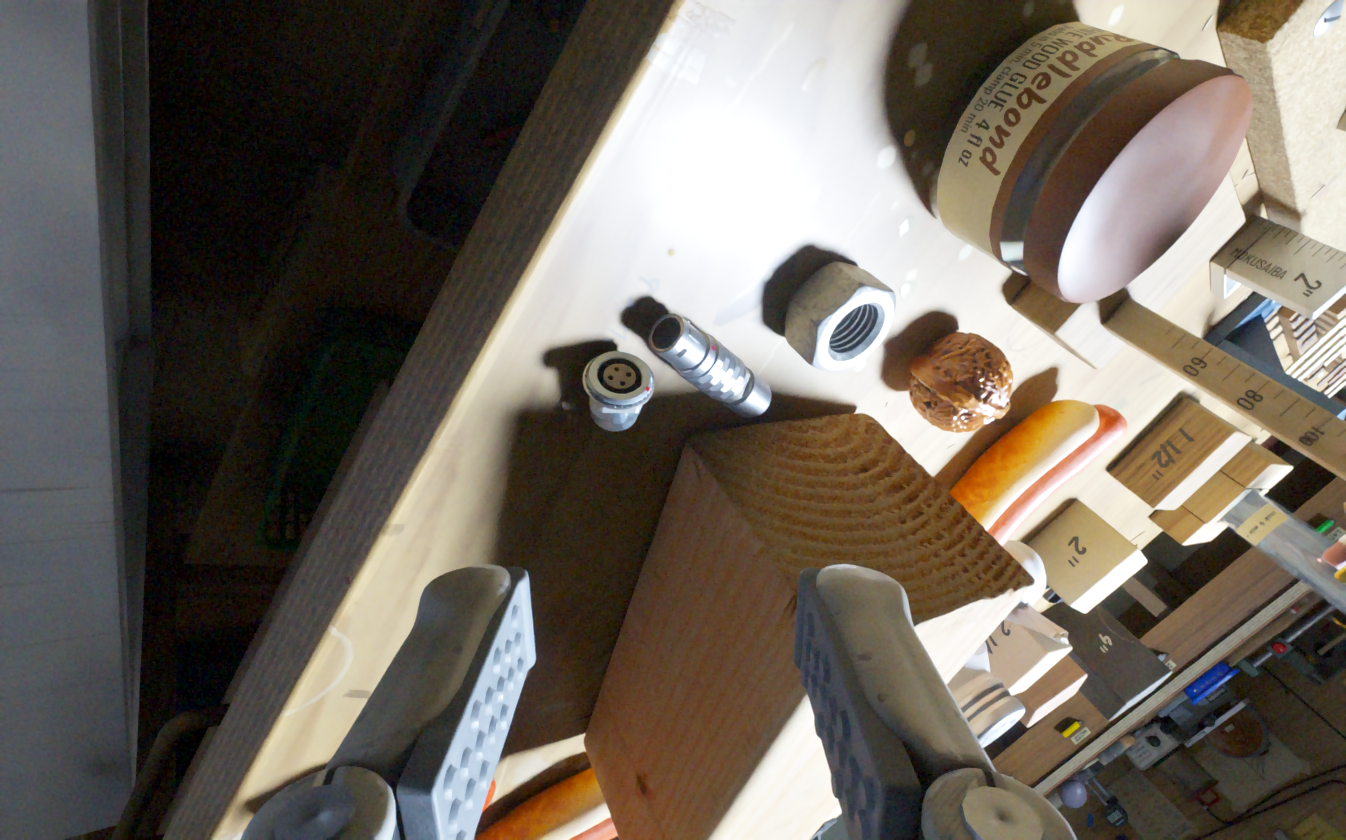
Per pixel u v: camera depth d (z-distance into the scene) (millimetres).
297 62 779
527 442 200
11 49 200
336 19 770
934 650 212
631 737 292
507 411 189
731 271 195
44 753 378
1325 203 320
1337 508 1435
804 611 92
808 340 209
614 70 151
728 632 217
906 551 211
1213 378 245
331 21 769
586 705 331
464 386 177
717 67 153
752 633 205
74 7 201
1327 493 1450
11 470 275
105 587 329
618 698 300
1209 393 248
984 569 215
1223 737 1692
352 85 818
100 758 400
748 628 207
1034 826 55
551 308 174
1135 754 1898
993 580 212
